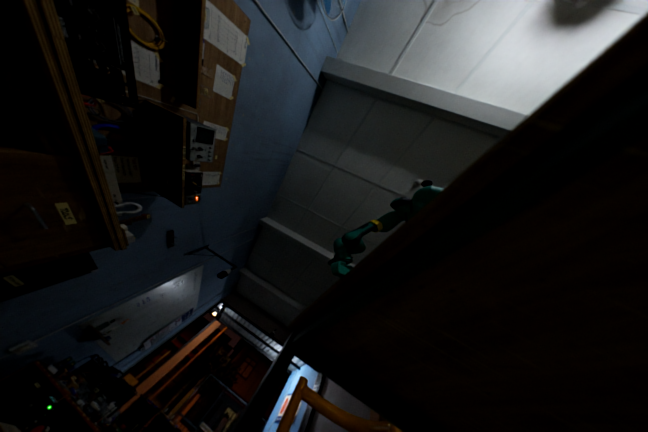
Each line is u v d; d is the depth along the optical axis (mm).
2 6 334
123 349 2626
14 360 1413
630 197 140
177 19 871
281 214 3350
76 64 449
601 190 145
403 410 377
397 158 2160
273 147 2192
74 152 529
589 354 200
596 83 125
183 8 853
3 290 790
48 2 344
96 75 473
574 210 156
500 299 214
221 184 1912
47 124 461
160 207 1517
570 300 185
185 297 3093
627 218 145
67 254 693
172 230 1796
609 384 204
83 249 727
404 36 1699
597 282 170
